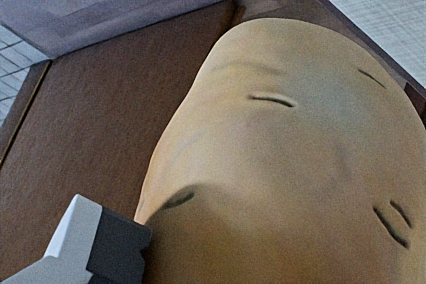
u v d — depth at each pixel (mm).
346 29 1712
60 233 138
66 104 2162
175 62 1803
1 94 2941
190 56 1764
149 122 1750
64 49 2358
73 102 2132
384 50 290
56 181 1958
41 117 2254
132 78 1930
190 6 1869
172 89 1748
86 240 133
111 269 132
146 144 1709
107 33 2157
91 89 2084
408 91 681
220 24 1740
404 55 287
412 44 279
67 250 130
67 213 142
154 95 1797
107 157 1816
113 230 138
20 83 2758
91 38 2222
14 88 2828
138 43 2009
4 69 2694
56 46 2359
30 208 1995
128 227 140
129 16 2024
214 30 1742
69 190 1878
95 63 2155
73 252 130
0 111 3135
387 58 294
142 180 1644
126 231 139
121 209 1648
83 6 2065
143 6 1950
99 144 1881
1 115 3174
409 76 300
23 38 2391
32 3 2157
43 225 1889
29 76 2532
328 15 1689
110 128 1880
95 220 138
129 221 142
